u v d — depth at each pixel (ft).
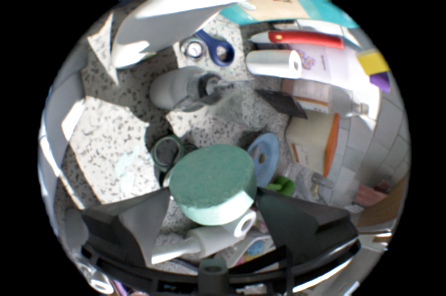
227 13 0.457
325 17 0.236
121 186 0.477
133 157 0.489
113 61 0.279
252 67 0.694
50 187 0.189
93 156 0.372
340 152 1.686
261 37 0.566
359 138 1.169
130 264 0.174
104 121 0.374
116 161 0.445
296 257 0.217
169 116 0.544
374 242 1.691
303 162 1.366
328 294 4.825
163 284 0.171
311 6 0.213
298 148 1.209
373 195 1.270
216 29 0.518
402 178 0.678
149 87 0.451
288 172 1.550
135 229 0.228
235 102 0.747
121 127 0.427
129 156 0.476
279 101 0.792
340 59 0.421
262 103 0.896
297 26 0.608
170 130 0.524
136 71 0.393
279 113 1.068
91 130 0.345
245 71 0.722
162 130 0.543
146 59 0.330
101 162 0.401
